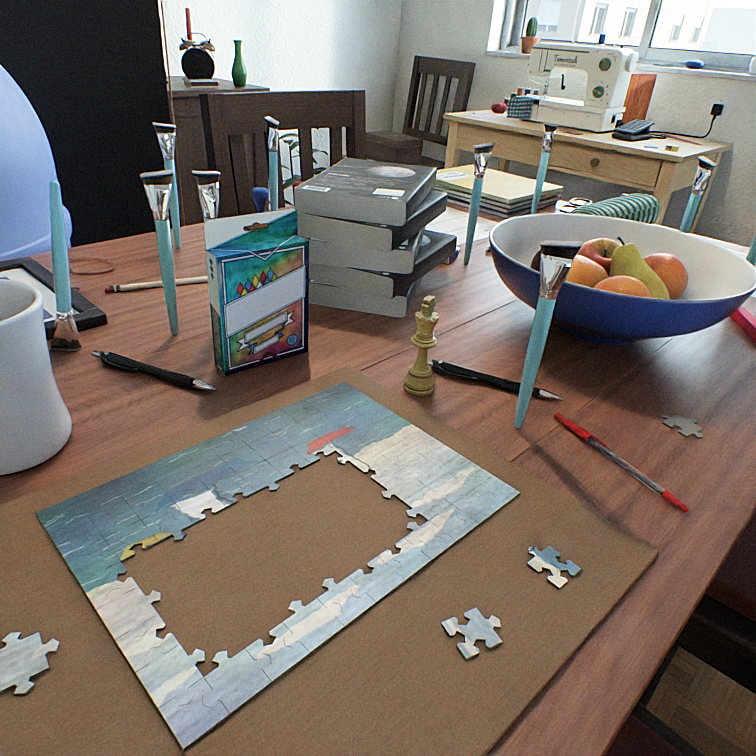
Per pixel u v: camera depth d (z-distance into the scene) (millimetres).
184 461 450
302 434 488
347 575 370
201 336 637
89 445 469
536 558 388
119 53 1243
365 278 683
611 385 601
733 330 733
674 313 560
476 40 2876
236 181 1250
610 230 791
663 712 1088
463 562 384
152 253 842
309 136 1336
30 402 424
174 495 418
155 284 737
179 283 749
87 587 348
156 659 312
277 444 475
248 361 580
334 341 645
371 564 376
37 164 857
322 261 690
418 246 726
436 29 3008
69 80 1193
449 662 323
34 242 863
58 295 557
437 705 302
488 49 2855
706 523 435
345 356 618
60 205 517
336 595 354
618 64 2145
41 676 303
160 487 424
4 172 794
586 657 335
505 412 545
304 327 604
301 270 570
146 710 291
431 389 561
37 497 412
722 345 694
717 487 471
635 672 329
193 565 369
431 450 480
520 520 420
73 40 1171
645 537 419
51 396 444
